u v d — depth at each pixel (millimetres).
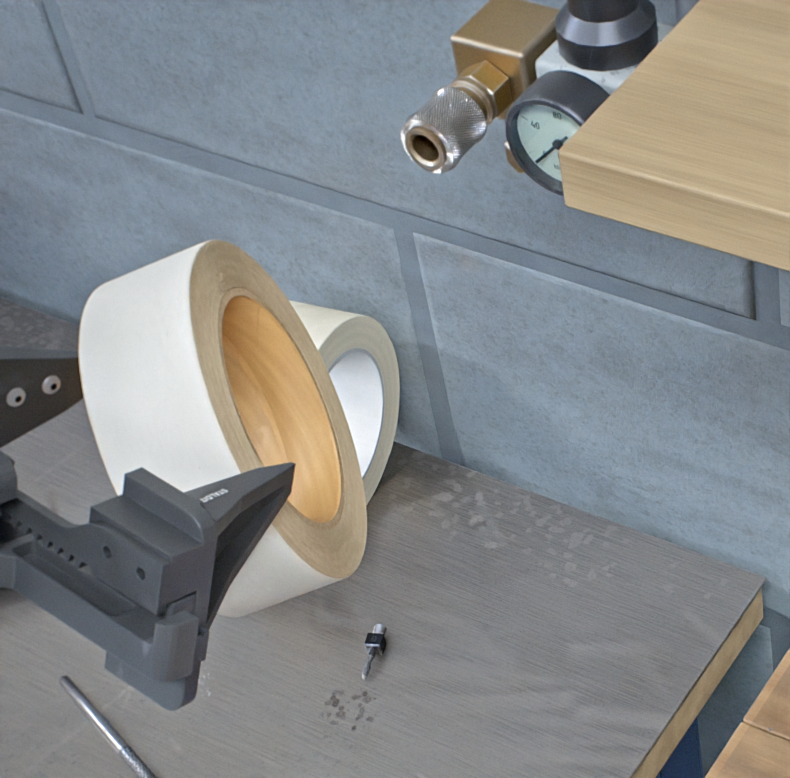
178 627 471
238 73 922
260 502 555
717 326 870
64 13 961
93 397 563
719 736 1105
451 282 948
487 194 887
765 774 816
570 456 995
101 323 574
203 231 1031
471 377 993
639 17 703
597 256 876
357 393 1013
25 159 1074
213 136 966
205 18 907
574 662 932
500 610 959
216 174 990
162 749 920
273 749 913
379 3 839
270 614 972
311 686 938
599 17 697
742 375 882
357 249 970
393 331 1002
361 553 632
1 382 568
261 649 957
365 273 980
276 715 927
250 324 627
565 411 971
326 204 959
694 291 859
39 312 1156
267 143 947
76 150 1041
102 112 1002
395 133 892
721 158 530
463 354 983
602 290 894
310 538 592
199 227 1030
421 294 969
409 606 967
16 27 991
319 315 957
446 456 1058
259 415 650
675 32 575
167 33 930
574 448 988
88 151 1036
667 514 985
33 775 916
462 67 745
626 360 918
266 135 943
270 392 647
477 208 898
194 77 942
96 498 1042
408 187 913
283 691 937
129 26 941
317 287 1011
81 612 484
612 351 919
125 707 940
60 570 499
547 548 985
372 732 915
